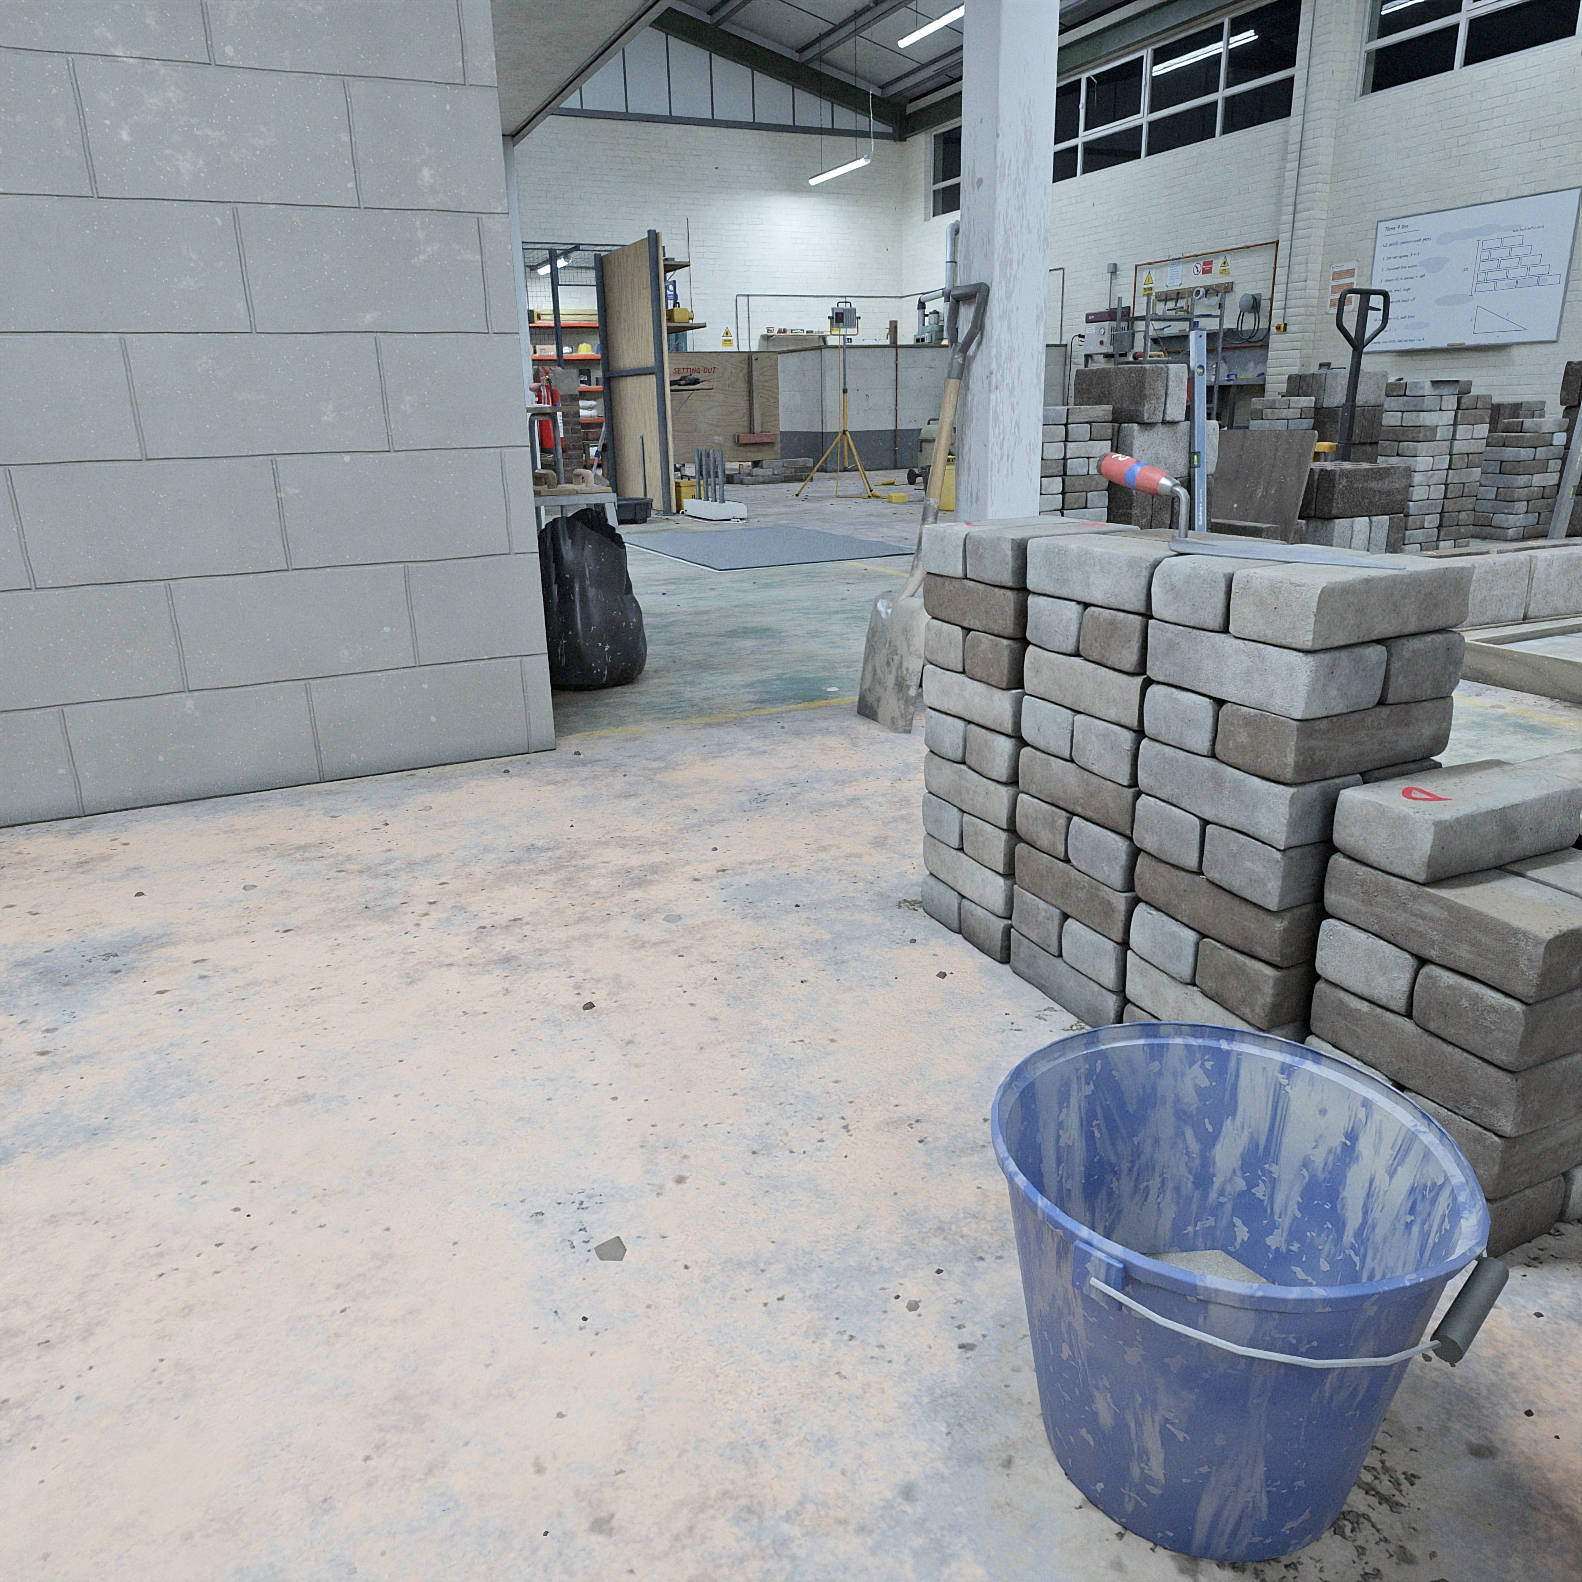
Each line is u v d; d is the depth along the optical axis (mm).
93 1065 1436
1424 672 1137
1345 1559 788
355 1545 816
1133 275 13183
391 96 2236
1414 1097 1082
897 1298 1028
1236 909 1205
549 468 11803
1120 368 4605
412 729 2571
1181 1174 967
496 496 2514
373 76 2215
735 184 16096
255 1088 1378
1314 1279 913
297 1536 824
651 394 8663
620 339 9114
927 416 13845
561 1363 968
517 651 2622
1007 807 1561
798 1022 1493
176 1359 983
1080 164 13835
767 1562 797
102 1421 923
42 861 2113
